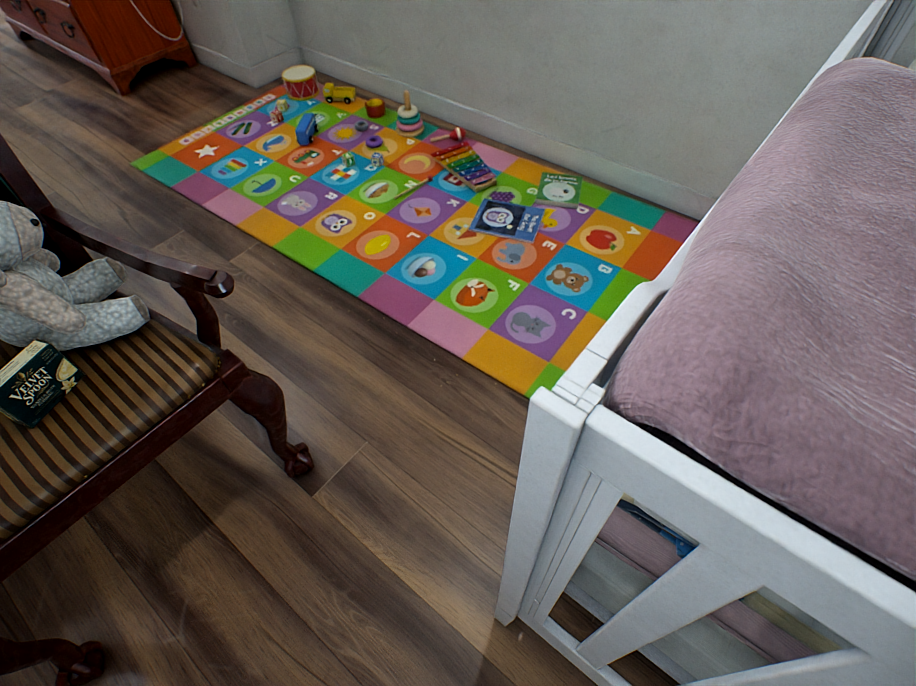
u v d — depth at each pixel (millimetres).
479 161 2013
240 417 1367
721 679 505
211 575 1117
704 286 367
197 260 1768
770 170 489
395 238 1795
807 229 422
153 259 816
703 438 318
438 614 1055
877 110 541
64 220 888
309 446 1306
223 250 1796
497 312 1561
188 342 909
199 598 1089
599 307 1560
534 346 1474
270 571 1119
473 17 1889
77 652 959
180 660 1019
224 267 1741
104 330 862
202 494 1235
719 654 589
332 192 1979
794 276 376
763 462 304
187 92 2564
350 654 1015
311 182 2025
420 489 1224
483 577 1096
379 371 1446
